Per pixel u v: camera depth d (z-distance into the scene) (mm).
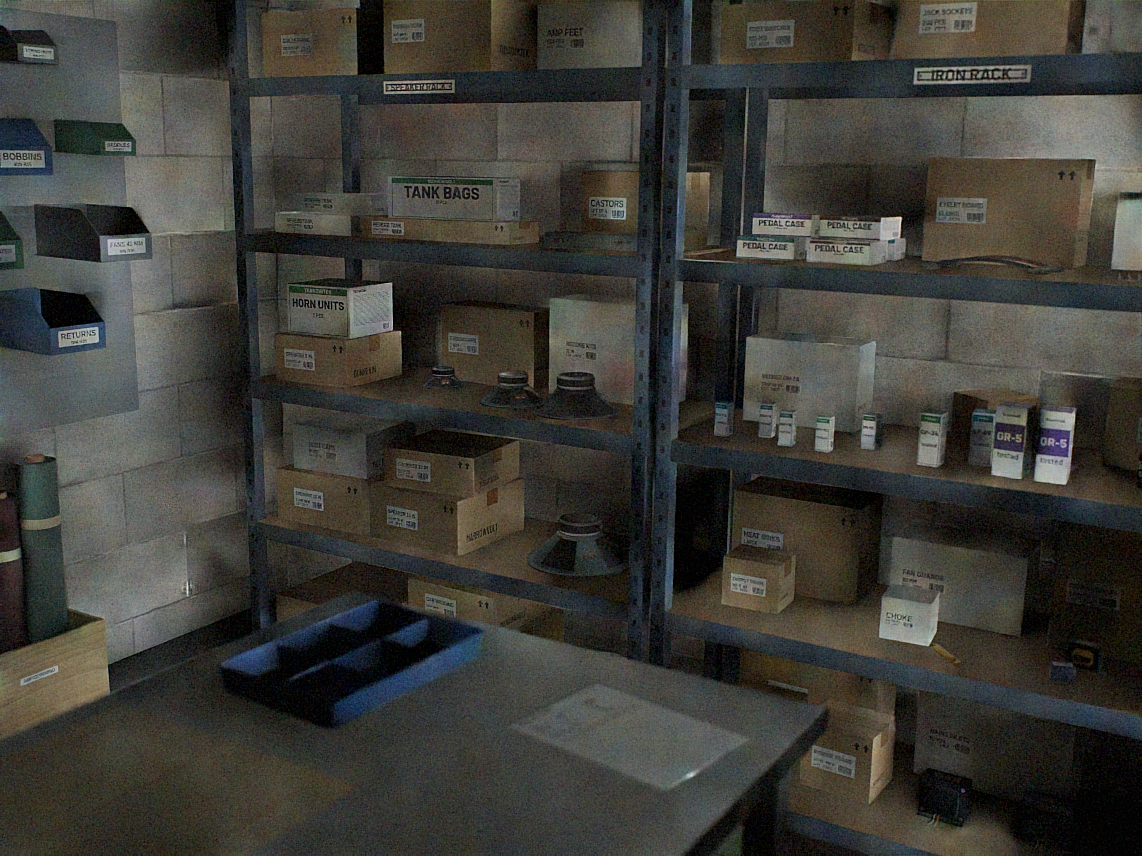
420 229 2993
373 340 3230
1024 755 2643
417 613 1566
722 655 3158
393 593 3395
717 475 3032
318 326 3207
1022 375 2654
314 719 1323
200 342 3510
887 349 2798
